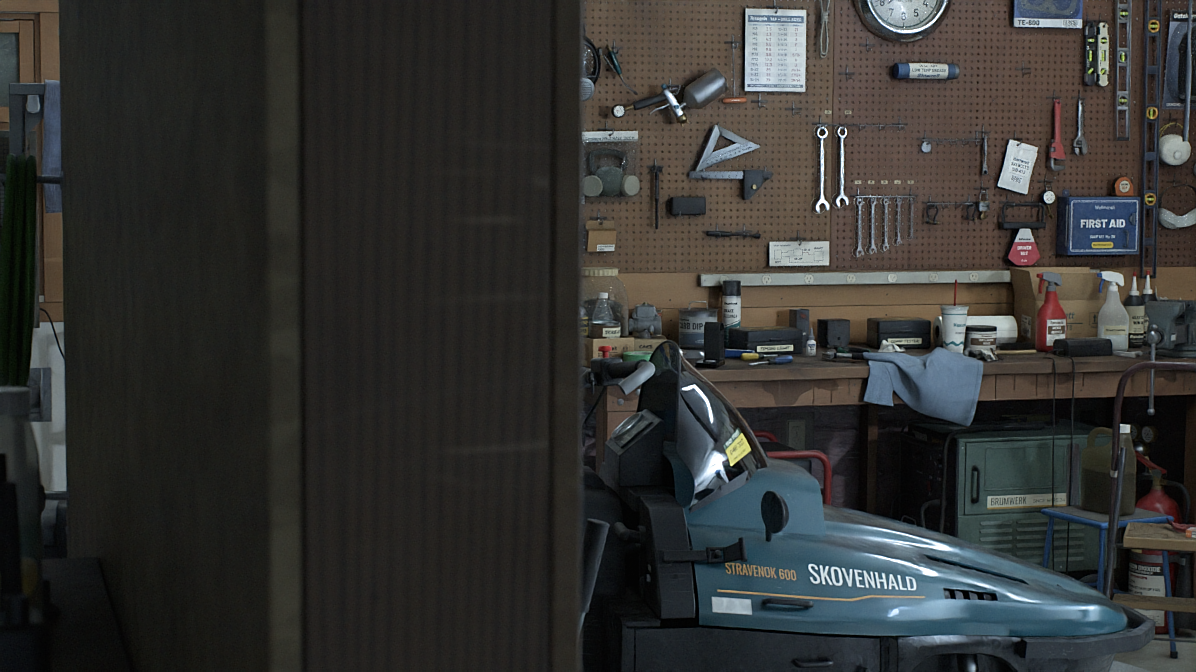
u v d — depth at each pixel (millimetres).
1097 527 7116
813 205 7887
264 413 826
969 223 8059
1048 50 8081
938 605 4552
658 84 7689
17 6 7085
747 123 7791
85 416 2135
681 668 4385
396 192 821
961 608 4580
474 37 824
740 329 7573
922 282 8000
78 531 2325
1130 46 8116
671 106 7635
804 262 7877
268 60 804
